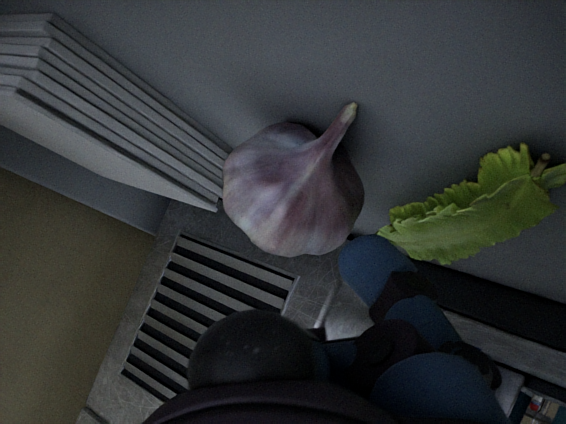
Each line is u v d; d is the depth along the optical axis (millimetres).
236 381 66
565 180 154
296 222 190
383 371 93
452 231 210
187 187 281
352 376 98
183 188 277
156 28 176
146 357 458
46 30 200
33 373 494
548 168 157
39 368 497
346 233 203
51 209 448
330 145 179
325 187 190
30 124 256
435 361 86
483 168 171
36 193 433
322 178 190
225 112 235
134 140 242
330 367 104
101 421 480
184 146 269
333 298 378
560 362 373
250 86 192
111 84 225
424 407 79
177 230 474
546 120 131
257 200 191
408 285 159
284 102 193
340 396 63
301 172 188
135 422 455
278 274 404
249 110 219
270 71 172
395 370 88
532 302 336
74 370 530
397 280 160
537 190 142
